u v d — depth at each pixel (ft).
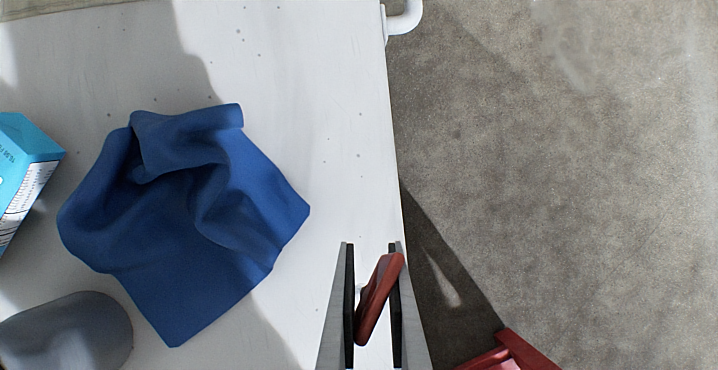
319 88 1.603
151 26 1.595
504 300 4.463
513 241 4.477
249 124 1.595
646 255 4.503
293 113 1.599
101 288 1.572
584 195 4.502
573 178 4.503
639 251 4.503
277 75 1.601
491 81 4.505
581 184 4.504
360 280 1.592
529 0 4.531
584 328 4.474
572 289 4.480
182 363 1.573
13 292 1.564
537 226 4.485
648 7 4.558
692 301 4.505
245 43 1.601
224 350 1.577
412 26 1.681
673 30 4.559
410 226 4.458
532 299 4.469
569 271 4.483
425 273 4.451
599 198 4.505
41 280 1.568
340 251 0.521
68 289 1.569
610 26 4.544
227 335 1.578
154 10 1.596
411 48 4.495
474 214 4.474
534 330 4.463
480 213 4.476
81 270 1.572
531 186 4.492
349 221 1.596
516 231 4.480
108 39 1.590
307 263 1.589
